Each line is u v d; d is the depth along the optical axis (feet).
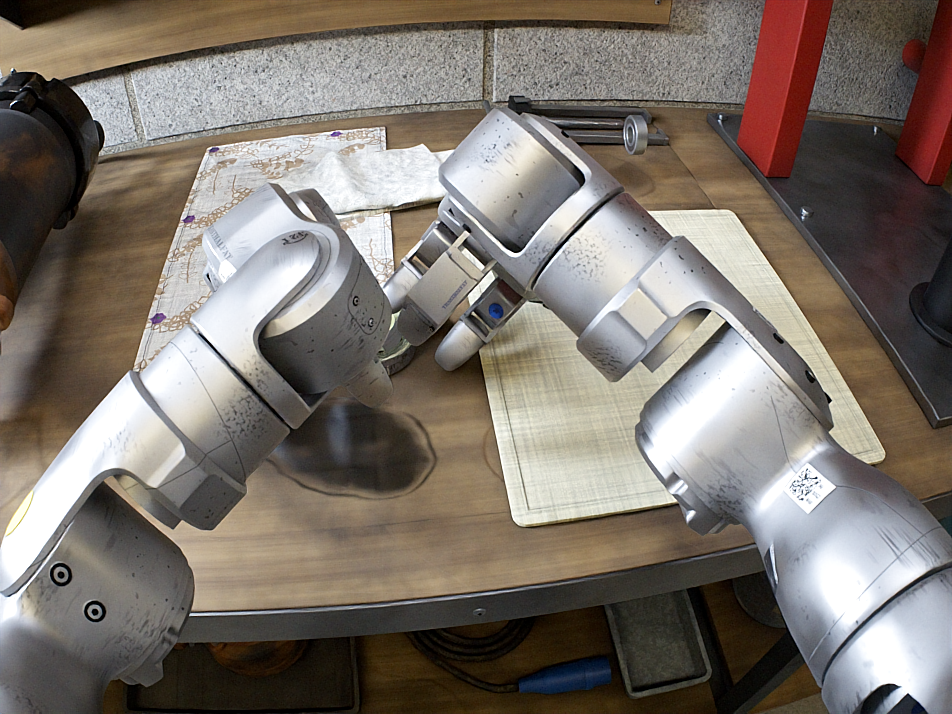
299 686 3.321
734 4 2.464
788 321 1.780
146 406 0.700
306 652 3.466
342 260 0.795
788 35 1.958
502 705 3.316
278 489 1.390
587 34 2.514
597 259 0.845
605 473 1.423
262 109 2.528
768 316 1.792
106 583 0.651
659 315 0.814
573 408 1.548
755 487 0.779
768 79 2.146
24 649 0.552
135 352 1.661
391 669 3.442
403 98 2.612
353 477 1.413
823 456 0.742
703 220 2.111
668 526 1.349
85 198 2.227
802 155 2.460
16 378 1.579
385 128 2.534
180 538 1.288
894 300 1.836
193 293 1.821
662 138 2.476
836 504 0.653
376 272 1.892
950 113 2.157
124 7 2.028
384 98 2.598
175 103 2.419
